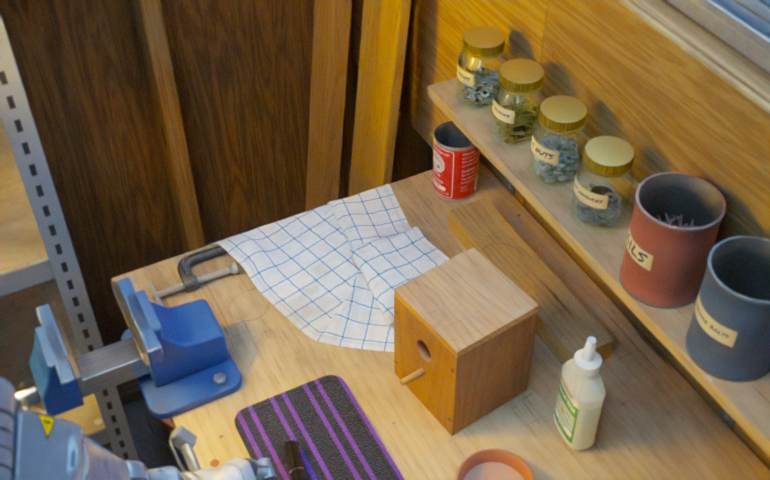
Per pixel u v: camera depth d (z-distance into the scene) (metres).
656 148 1.263
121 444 1.813
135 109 2.054
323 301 1.477
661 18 1.202
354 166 2.104
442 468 1.265
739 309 1.040
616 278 1.230
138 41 1.961
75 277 1.525
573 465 1.266
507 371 1.289
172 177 2.125
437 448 1.287
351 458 1.272
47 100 1.948
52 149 2.021
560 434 1.301
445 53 1.719
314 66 2.036
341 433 1.301
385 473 1.255
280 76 2.175
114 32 1.925
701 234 1.113
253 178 2.319
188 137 2.160
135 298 1.315
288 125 2.270
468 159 1.585
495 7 1.514
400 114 2.043
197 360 1.347
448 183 1.616
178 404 1.325
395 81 1.715
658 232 1.122
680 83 1.180
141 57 1.986
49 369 1.235
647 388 1.355
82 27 1.888
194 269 1.531
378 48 1.733
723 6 1.178
